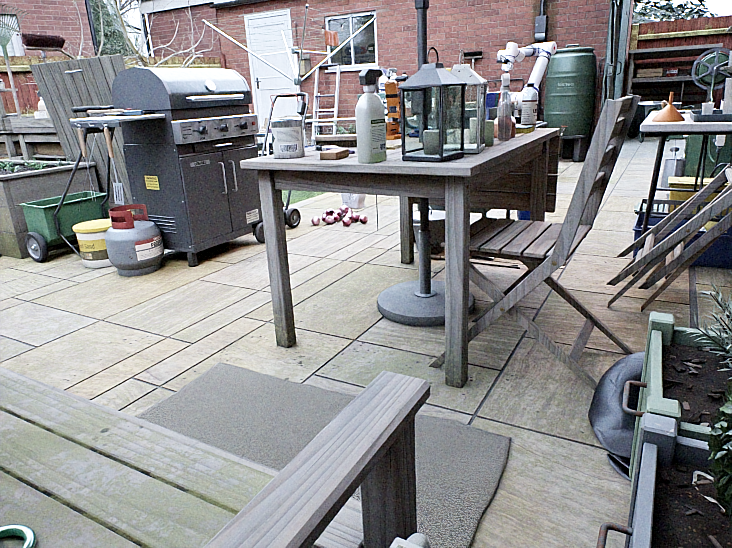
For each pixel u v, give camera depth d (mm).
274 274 2028
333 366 1959
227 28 9062
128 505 708
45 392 996
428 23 7396
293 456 1473
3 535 657
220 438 1568
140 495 722
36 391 1001
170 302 2658
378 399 565
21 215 3503
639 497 667
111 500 716
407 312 2262
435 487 1334
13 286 3012
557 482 1338
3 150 4715
